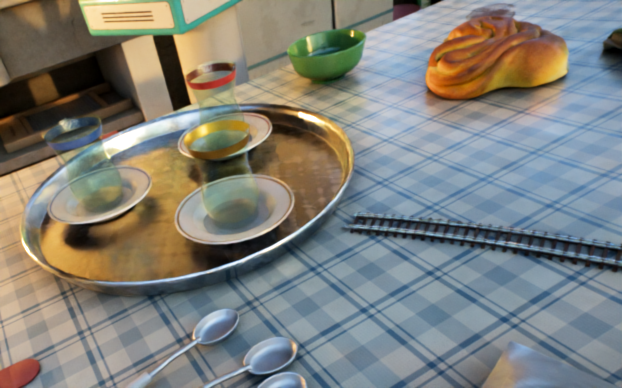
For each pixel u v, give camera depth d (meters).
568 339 0.304
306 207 0.462
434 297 0.350
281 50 2.072
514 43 0.554
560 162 0.442
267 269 0.408
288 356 0.331
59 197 0.542
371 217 0.433
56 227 0.525
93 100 2.093
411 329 0.332
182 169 0.573
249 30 1.967
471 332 0.321
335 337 0.339
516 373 0.263
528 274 0.350
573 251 0.358
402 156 0.503
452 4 0.836
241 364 0.337
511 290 0.342
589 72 0.557
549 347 0.302
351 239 0.417
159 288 0.401
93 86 2.304
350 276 0.382
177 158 0.598
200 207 0.477
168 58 2.403
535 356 0.276
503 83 0.558
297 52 0.712
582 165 0.433
